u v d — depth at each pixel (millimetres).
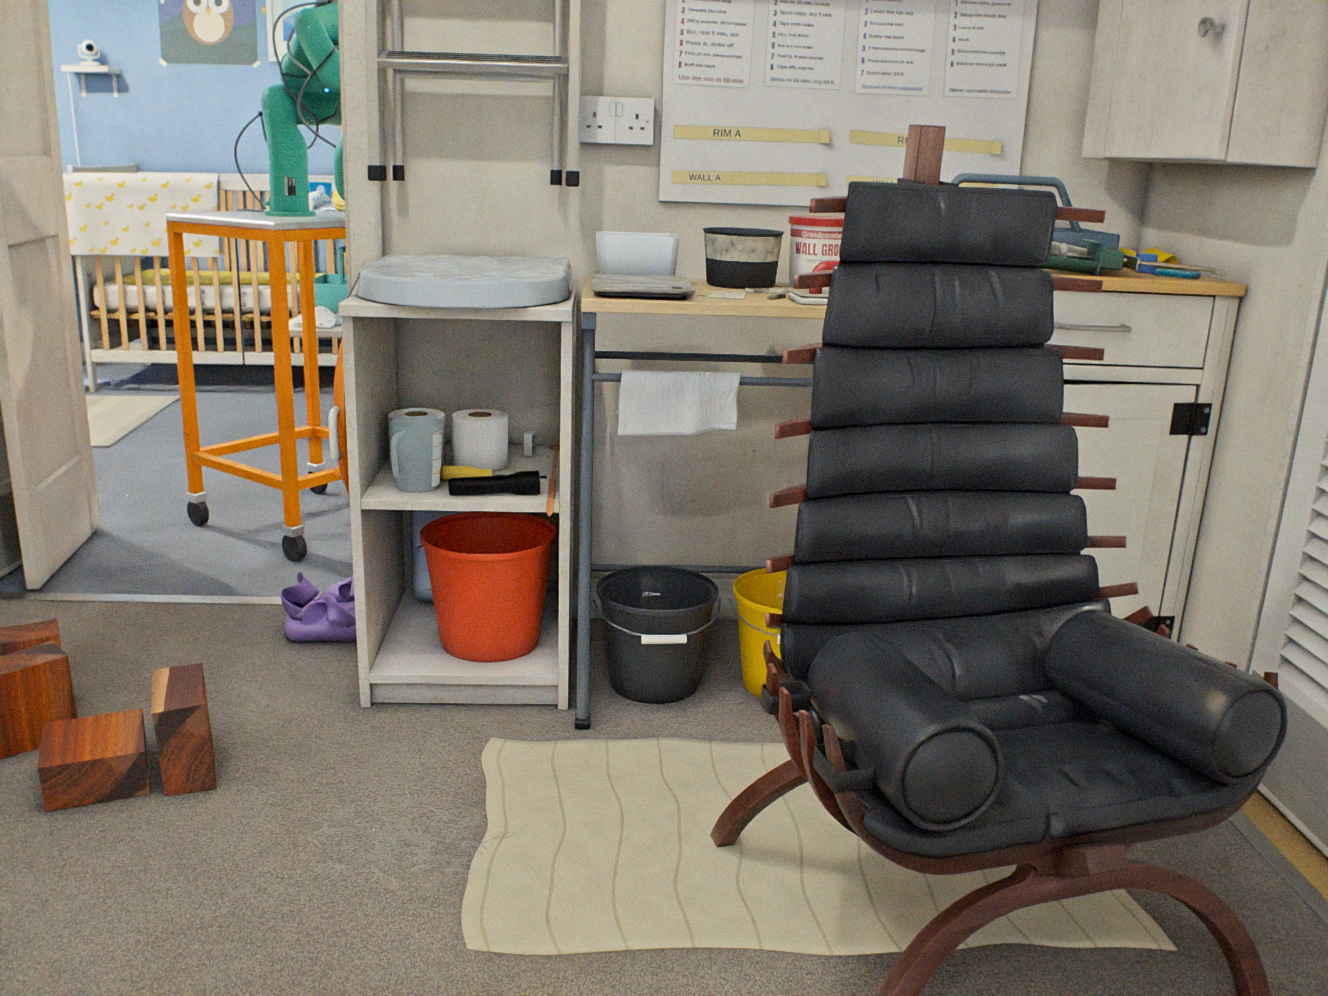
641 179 2202
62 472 2629
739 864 1617
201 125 4788
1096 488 1567
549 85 2139
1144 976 1406
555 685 2056
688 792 1798
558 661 2026
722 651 2323
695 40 2117
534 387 2289
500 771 1837
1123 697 1351
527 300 1807
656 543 2432
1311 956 1445
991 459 1557
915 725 1145
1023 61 2164
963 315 1505
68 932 1407
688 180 2195
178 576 2602
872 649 1333
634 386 1879
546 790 1787
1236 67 1654
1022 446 1552
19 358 2375
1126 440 1962
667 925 1479
